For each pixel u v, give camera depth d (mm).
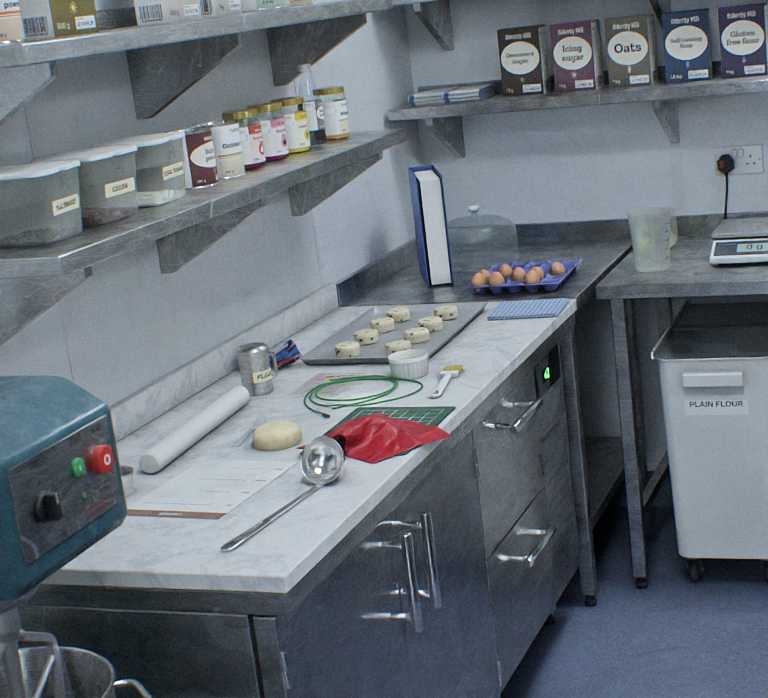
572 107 4634
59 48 2431
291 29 3779
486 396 3186
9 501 1802
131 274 3178
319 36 3760
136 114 3206
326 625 2470
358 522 2527
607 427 4882
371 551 2656
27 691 2213
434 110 4465
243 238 3663
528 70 4455
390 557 2739
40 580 1870
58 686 2175
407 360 3278
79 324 2992
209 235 3228
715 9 4416
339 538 2451
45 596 2425
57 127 2935
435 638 2952
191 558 2373
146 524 2553
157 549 2429
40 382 1993
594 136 4636
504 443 3399
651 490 4378
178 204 2888
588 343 4825
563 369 4017
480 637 3212
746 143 4492
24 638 2097
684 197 4597
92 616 2405
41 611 2436
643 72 4345
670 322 4643
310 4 3583
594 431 4901
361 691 2601
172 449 2867
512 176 4757
